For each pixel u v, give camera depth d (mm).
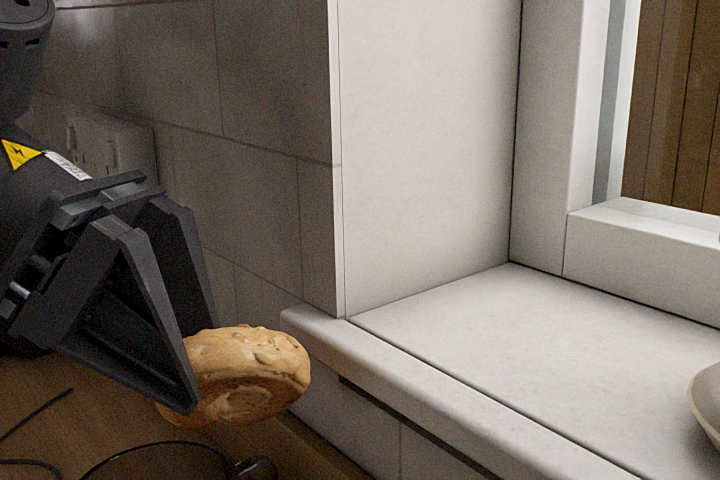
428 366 374
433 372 367
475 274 505
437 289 479
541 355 383
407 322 428
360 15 390
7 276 310
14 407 673
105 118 679
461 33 443
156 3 551
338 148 402
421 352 389
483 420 322
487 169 491
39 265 313
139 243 319
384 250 445
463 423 325
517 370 367
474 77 460
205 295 385
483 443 316
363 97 405
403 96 424
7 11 294
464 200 483
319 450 466
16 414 661
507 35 471
